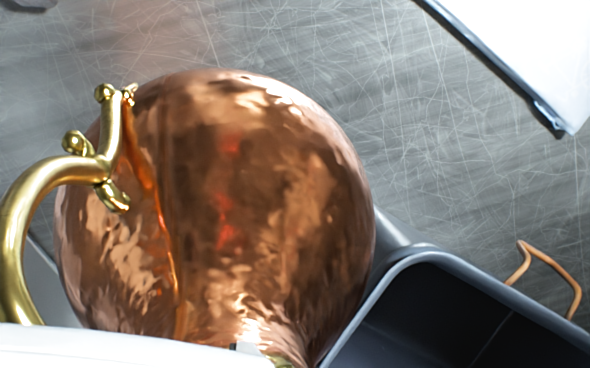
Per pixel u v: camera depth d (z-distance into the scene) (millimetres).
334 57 682
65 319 702
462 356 790
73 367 106
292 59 677
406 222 741
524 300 616
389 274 590
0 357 106
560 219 767
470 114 719
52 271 687
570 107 719
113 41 648
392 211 735
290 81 682
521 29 691
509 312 784
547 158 745
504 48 691
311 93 688
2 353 107
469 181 739
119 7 640
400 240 643
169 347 113
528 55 697
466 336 784
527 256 628
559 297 794
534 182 751
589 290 797
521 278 780
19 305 241
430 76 702
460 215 748
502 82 715
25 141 660
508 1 682
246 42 666
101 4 637
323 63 682
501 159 738
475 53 703
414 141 718
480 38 686
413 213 739
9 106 649
